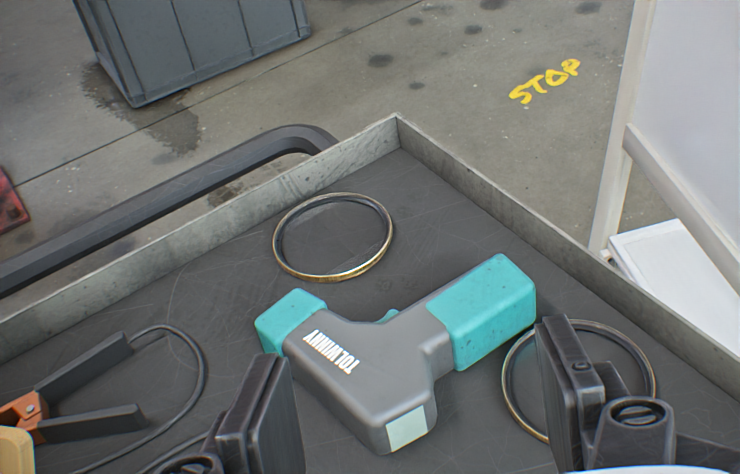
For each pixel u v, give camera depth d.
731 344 1.027
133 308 0.543
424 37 2.479
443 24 2.529
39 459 0.459
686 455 0.132
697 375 0.455
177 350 0.510
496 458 0.429
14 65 2.623
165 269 0.564
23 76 2.559
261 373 0.169
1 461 0.329
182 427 0.465
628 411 0.139
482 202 0.579
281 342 0.461
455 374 0.474
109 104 2.373
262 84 2.368
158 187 0.622
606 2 2.527
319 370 0.442
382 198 0.603
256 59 2.485
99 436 0.466
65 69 2.565
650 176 1.012
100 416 0.455
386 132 0.635
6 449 0.328
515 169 1.943
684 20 0.900
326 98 2.273
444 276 0.535
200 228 0.566
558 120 2.077
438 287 0.528
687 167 0.939
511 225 0.560
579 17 2.473
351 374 0.436
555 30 2.428
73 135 2.265
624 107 1.053
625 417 0.138
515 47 2.377
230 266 0.564
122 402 0.484
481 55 2.363
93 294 0.536
